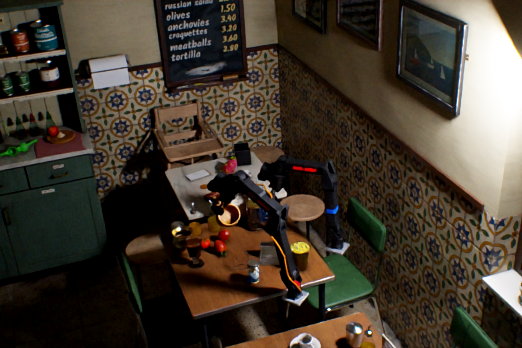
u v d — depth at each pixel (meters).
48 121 4.326
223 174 2.818
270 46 4.640
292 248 3.050
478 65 2.488
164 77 4.489
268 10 4.530
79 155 4.049
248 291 2.974
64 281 4.333
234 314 3.953
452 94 2.675
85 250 4.349
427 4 2.736
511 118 2.366
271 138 4.990
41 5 3.791
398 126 3.193
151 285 4.246
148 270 4.390
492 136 2.493
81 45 4.207
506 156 2.441
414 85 2.927
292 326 3.833
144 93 4.491
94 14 4.149
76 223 4.240
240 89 4.722
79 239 4.298
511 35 2.275
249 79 4.711
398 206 3.366
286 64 4.578
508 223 2.606
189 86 4.503
